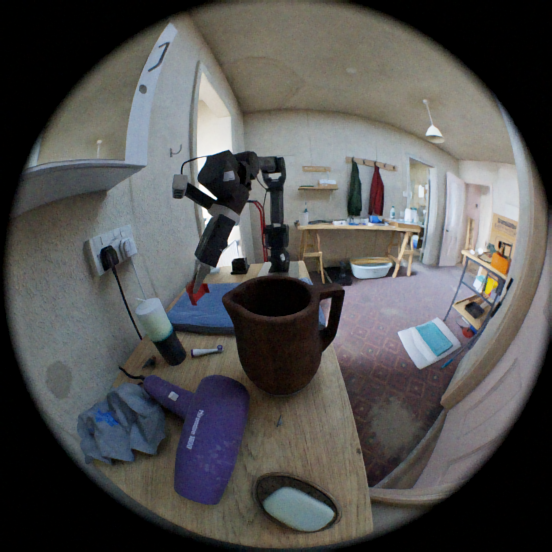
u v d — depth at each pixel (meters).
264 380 0.181
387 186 2.002
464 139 0.700
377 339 1.222
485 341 0.368
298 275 0.638
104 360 0.192
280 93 1.149
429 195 2.135
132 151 0.160
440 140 0.770
